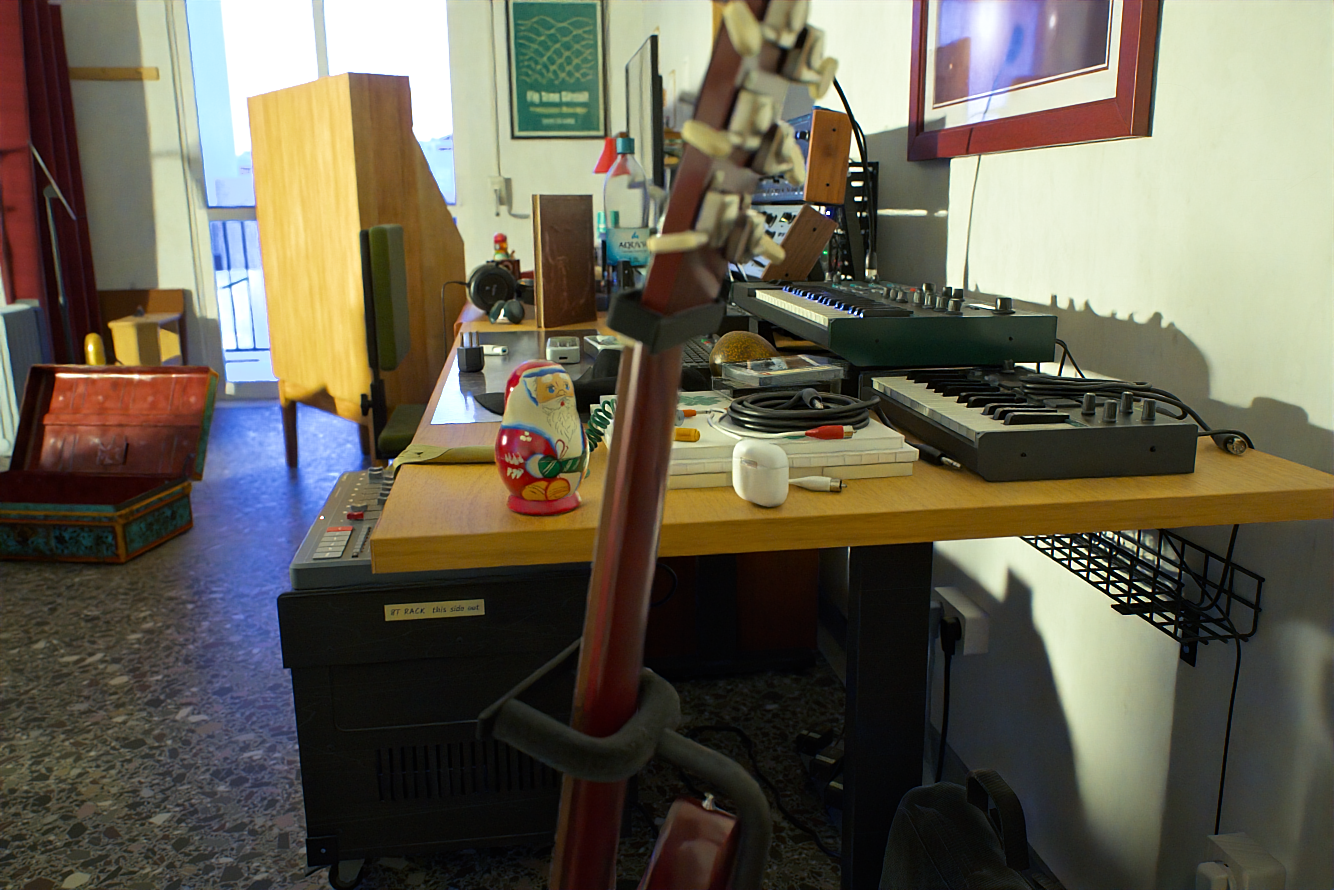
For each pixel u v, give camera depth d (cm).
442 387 133.2
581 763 52.5
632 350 49.2
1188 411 98.2
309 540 149.8
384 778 148.1
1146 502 79.9
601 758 52.7
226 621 258.4
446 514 78.0
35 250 470.4
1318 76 92.1
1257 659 103.1
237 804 178.7
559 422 76.0
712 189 44.9
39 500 339.1
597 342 155.2
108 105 516.9
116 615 263.2
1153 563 119.6
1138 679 123.6
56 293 490.9
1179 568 113.6
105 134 519.5
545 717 54.1
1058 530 79.4
